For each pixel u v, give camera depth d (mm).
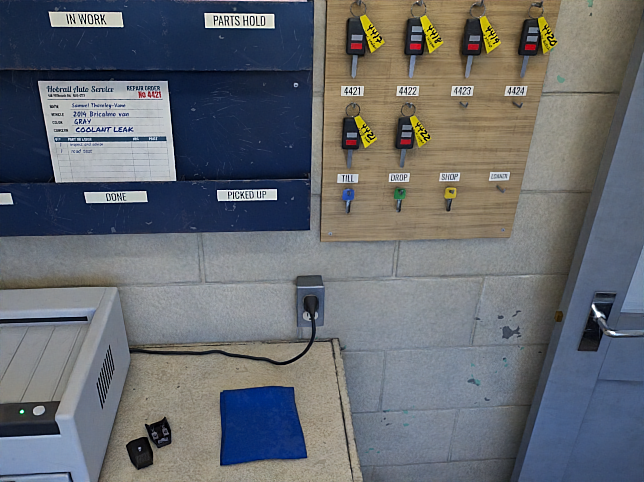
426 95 1084
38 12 930
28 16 932
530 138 1145
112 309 1132
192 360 1293
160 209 1120
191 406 1180
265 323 1336
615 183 1053
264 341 1351
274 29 973
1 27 937
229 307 1305
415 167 1156
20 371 1018
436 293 1334
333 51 1030
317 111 1096
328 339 1363
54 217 1110
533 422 1367
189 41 971
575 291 1171
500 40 1045
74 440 917
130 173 1100
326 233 1214
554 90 1115
